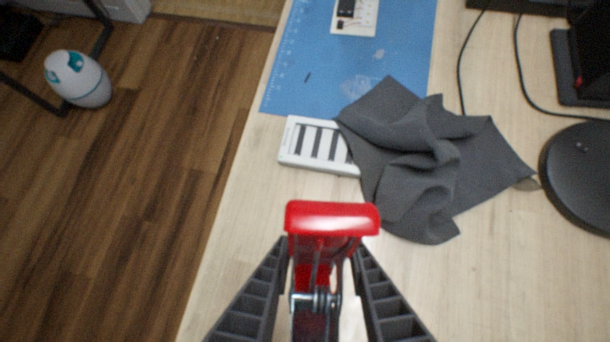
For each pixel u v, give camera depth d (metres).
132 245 1.348
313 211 0.095
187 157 1.477
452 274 0.422
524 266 0.419
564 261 0.418
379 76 0.539
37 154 1.544
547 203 0.446
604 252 0.418
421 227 0.407
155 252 1.330
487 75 0.526
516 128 0.489
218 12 1.786
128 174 1.468
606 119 0.478
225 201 0.482
